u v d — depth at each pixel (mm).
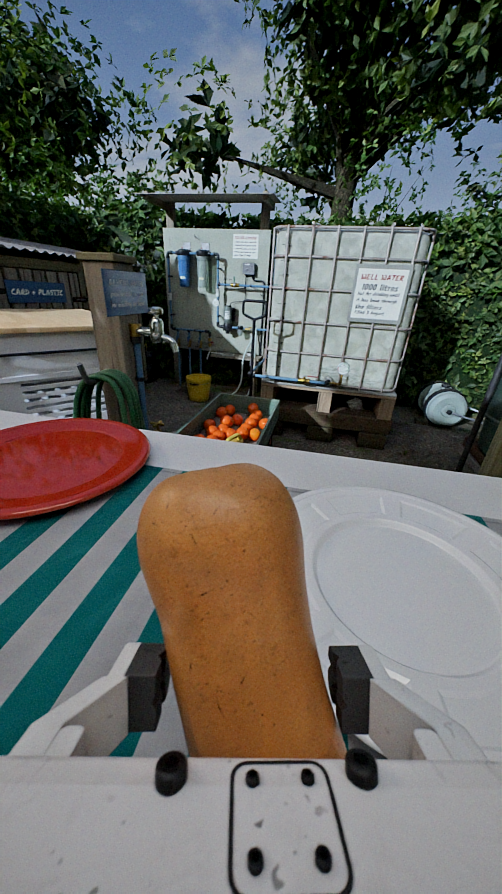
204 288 3280
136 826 51
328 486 425
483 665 217
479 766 62
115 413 1079
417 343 3204
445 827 52
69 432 508
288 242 2013
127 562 291
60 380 1930
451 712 185
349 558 298
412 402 3431
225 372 3802
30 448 454
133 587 268
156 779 57
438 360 3247
